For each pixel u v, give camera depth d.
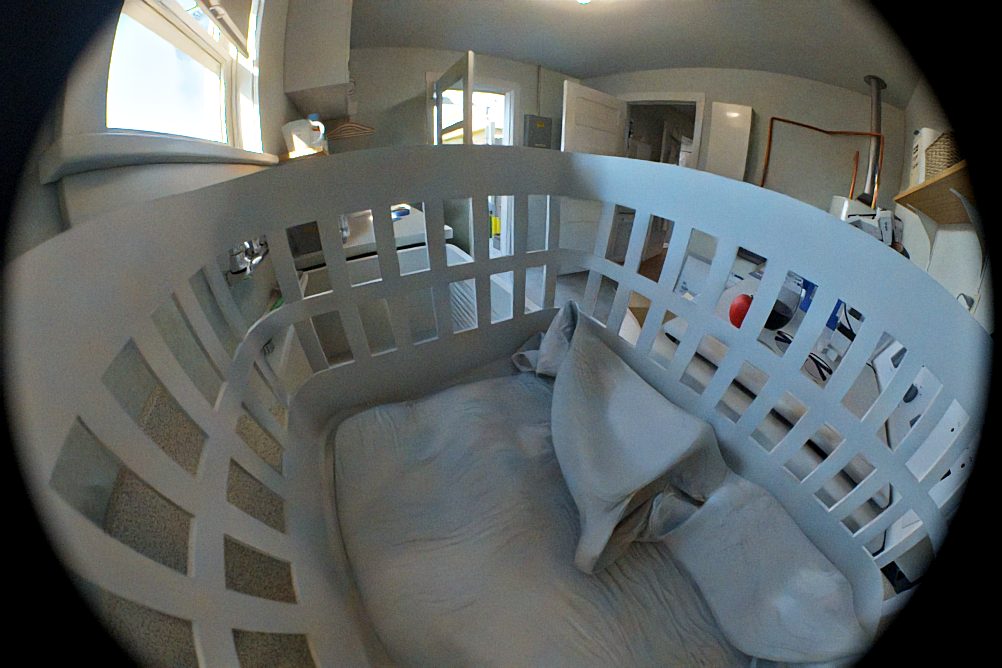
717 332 0.191
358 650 0.080
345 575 0.132
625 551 0.146
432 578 0.110
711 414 0.203
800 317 0.441
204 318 0.106
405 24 1.165
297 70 0.658
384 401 0.290
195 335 0.096
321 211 0.182
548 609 0.105
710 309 0.194
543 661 0.062
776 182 1.209
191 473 0.147
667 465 0.141
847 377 0.087
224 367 0.118
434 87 2.031
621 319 0.291
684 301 0.217
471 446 0.203
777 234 0.127
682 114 2.749
